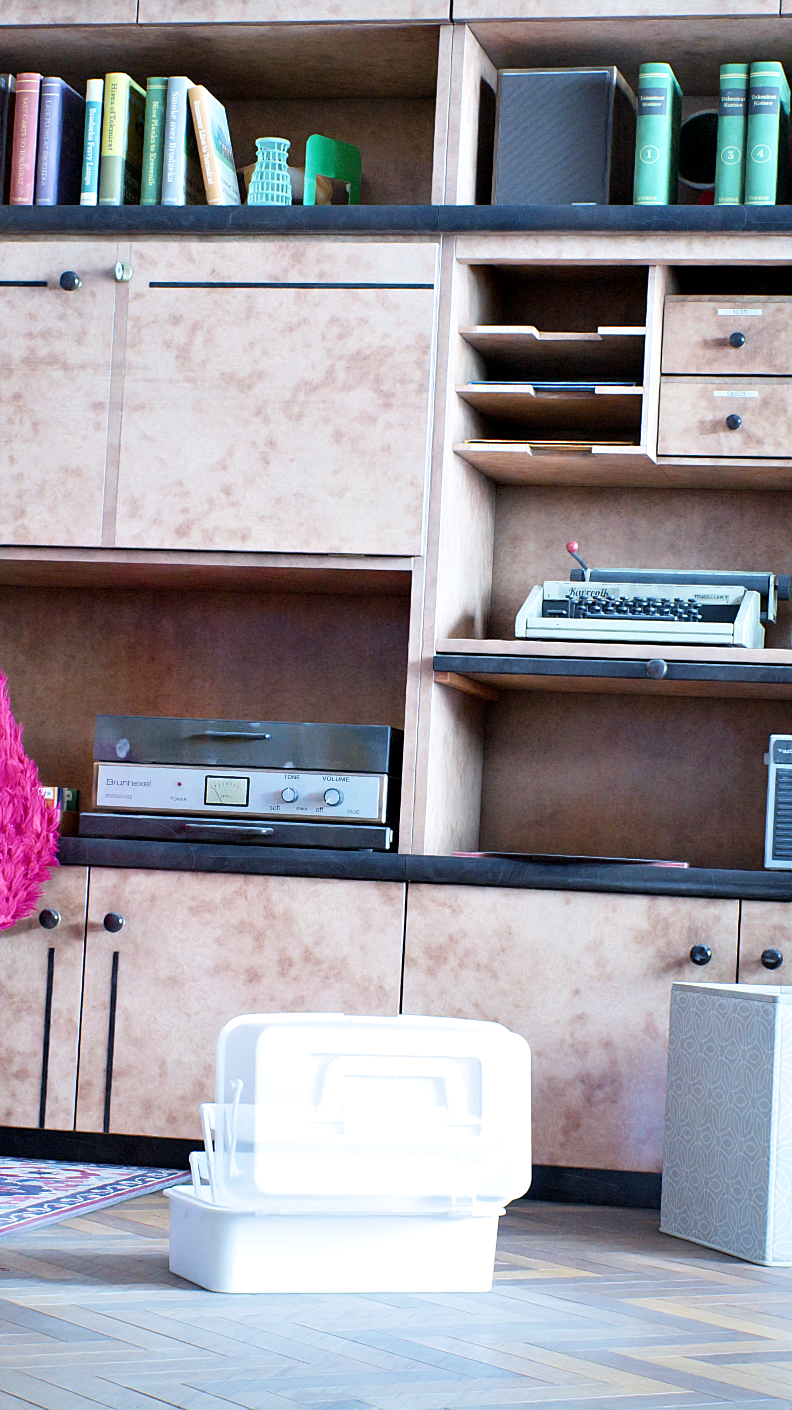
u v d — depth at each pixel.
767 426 4.075
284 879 4.028
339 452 4.052
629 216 3.972
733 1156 3.487
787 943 3.875
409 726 4.025
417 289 4.044
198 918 4.051
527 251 4.034
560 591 4.126
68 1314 2.774
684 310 4.112
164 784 4.091
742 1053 3.480
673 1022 3.685
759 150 4.005
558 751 4.363
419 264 4.045
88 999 4.077
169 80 4.197
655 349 4.065
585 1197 3.965
